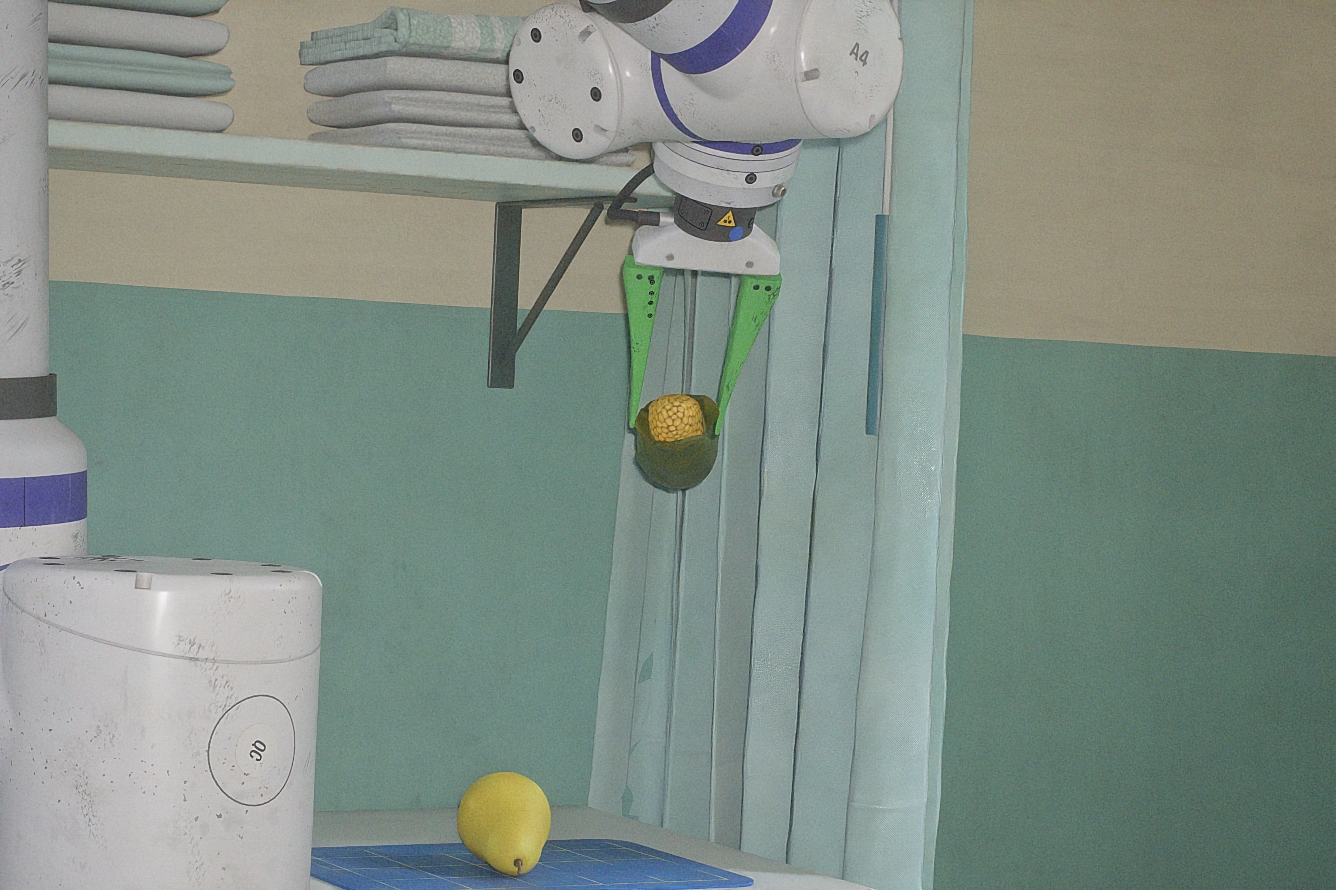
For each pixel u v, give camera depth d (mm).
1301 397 3074
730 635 2557
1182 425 3007
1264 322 3049
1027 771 2937
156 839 1566
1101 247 2954
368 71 2416
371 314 2607
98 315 2497
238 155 2291
